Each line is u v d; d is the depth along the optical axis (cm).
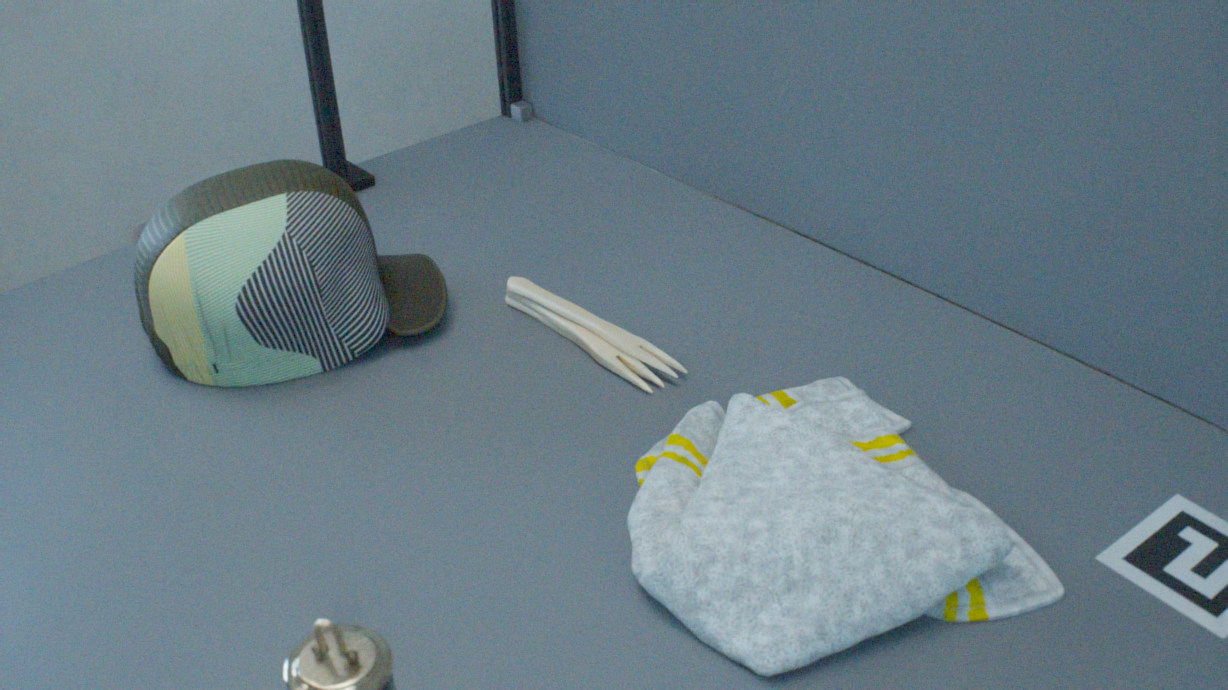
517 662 69.5
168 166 207.8
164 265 90.7
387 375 96.1
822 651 67.2
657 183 124.4
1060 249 90.7
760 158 113.8
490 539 78.8
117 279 112.7
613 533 78.8
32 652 70.9
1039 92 86.9
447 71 238.6
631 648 70.0
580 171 127.8
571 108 134.9
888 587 68.3
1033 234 92.2
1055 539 75.8
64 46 187.4
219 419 91.9
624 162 129.3
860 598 67.8
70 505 83.4
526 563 76.7
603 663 69.1
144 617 73.5
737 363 95.2
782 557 68.8
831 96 103.7
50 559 78.4
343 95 225.5
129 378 97.5
